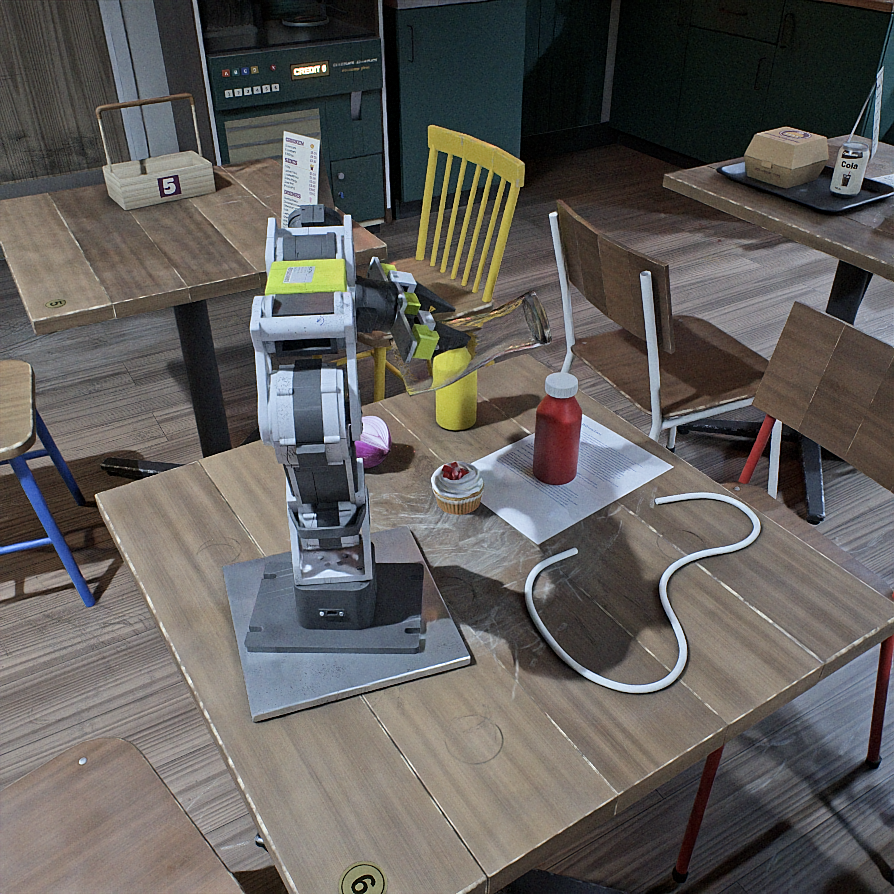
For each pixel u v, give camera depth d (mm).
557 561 1042
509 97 3937
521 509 1121
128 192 1998
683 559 1032
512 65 3865
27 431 1814
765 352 3006
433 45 3633
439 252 3731
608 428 1273
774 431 2038
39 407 2734
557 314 3248
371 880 725
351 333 684
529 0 4315
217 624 961
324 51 3328
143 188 2013
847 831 1567
